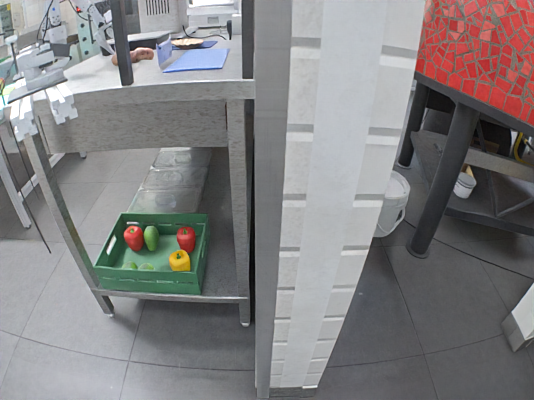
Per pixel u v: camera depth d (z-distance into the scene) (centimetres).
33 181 154.8
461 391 83.5
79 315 109.7
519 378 80.3
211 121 73.1
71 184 190.5
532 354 86.9
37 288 117.7
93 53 203.1
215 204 140.6
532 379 77.5
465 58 84.4
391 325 110.3
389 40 29.2
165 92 57.3
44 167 69.5
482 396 79.6
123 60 53.0
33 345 94.2
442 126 234.4
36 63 45.1
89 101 57.2
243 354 102.2
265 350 67.6
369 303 119.5
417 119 189.7
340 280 52.5
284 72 31.6
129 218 116.6
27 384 80.1
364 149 37.3
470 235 151.9
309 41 29.7
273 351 68.3
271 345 66.1
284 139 36.4
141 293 98.7
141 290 98.1
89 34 193.6
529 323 84.4
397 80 31.9
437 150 168.8
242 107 61.8
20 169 210.6
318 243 46.9
